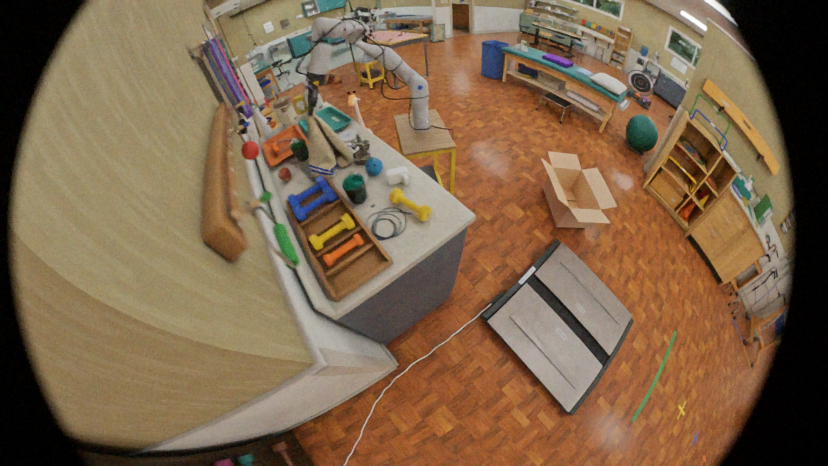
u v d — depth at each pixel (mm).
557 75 2220
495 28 5648
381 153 959
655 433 505
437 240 699
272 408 430
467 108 2618
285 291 459
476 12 4868
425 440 967
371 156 957
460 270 1514
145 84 170
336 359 450
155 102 205
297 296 510
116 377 79
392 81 3374
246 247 309
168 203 198
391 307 850
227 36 2471
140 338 96
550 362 1036
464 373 1160
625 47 3396
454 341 1273
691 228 1148
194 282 191
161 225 170
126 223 112
